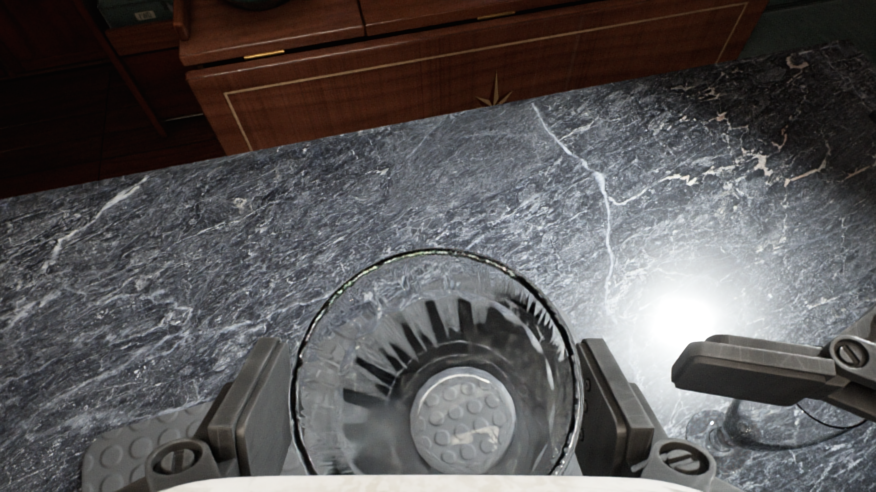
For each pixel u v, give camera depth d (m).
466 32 0.859
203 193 0.695
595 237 0.649
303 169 0.711
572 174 0.697
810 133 0.723
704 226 0.653
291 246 0.652
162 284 0.630
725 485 0.110
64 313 0.614
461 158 0.714
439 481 0.083
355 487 0.082
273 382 0.136
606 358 0.139
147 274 0.637
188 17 0.837
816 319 0.590
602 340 0.147
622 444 0.117
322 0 0.866
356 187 0.694
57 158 1.690
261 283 0.627
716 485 0.110
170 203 0.688
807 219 0.655
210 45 0.818
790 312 0.595
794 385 0.168
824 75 0.777
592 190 0.683
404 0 0.862
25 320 0.610
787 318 0.591
